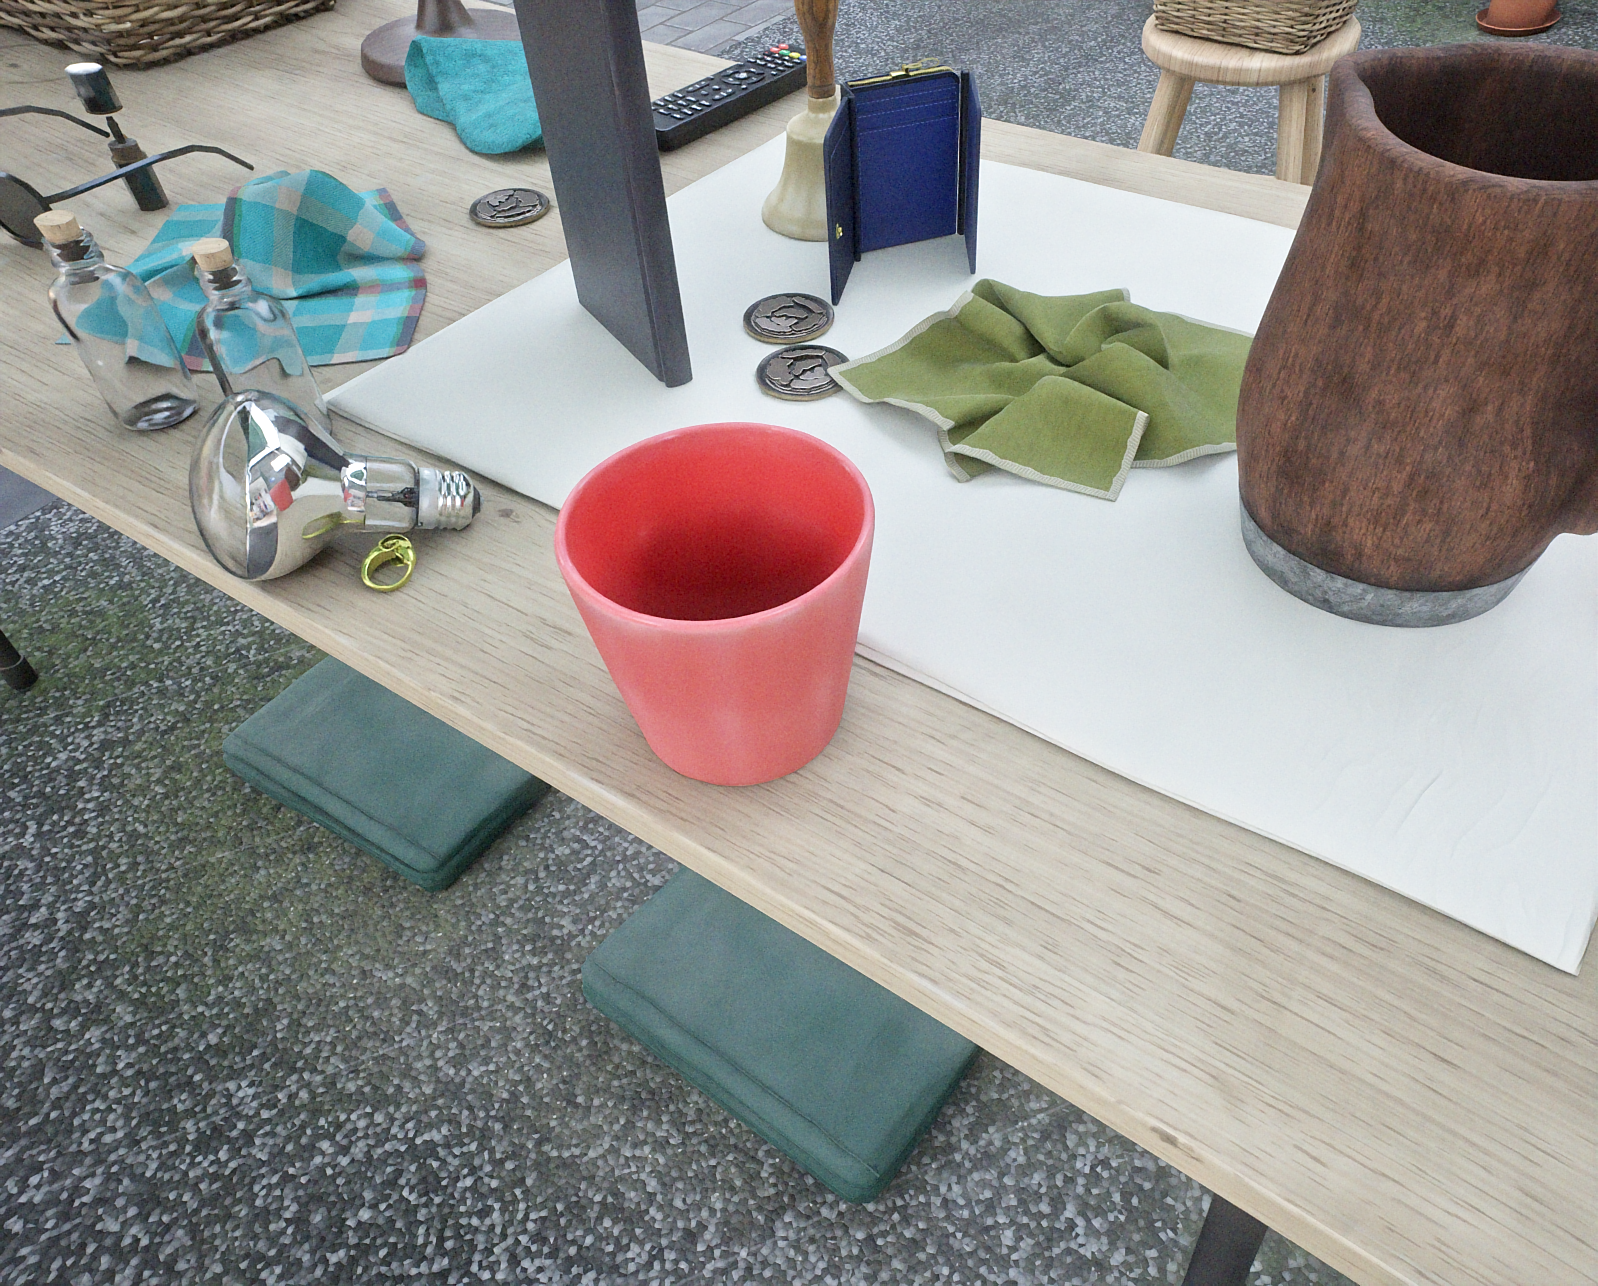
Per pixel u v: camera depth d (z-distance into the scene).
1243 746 0.443
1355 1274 0.333
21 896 1.327
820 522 0.447
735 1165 1.080
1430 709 0.454
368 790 1.337
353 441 0.617
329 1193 1.083
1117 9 3.178
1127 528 0.537
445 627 0.514
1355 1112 0.351
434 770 1.352
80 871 1.346
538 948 1.246
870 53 3.043
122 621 1.635
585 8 0.527
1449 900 0.395
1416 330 0.405
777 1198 1.058
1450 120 0.449
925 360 0.642
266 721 1.418
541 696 0.483
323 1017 1.203
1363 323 0.416
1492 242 0.381
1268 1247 1.017
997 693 0.467
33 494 1.846
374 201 0.814
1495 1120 0.349
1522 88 0.439
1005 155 0.830
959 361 0.640
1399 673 0.468
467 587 0.532
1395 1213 0.332
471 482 0.553
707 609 0.485
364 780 1.345
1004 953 0.391
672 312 0.609
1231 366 0.615
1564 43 2.811
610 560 0.438
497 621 0.516
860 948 0.397
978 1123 1.097
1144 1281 1.001
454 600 0.527
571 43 0.556
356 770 1.356
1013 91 2.828
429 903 1.292
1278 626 0.489
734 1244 1.034
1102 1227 1.031
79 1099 1.161
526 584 0.532
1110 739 0.448
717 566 0.475
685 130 0.853
